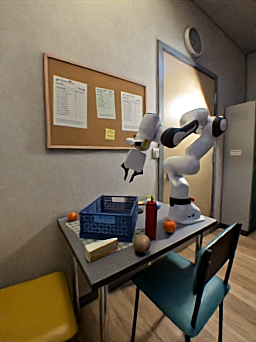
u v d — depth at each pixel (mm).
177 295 674
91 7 981
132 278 817
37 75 843
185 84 1586
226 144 2129
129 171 1250
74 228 816
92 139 1042
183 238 700
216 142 2015
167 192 1534
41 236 914
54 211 947
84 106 994
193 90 1672
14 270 844
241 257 1572
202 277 505
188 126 729
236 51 2262
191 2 1574
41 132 877
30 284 748
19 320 567
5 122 780
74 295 959
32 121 848
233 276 1322
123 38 1134
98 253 566
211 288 705
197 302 523
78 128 984
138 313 1031
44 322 563
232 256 702
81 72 968
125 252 605
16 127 808
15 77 787
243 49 2347
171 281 757
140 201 1242
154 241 680
